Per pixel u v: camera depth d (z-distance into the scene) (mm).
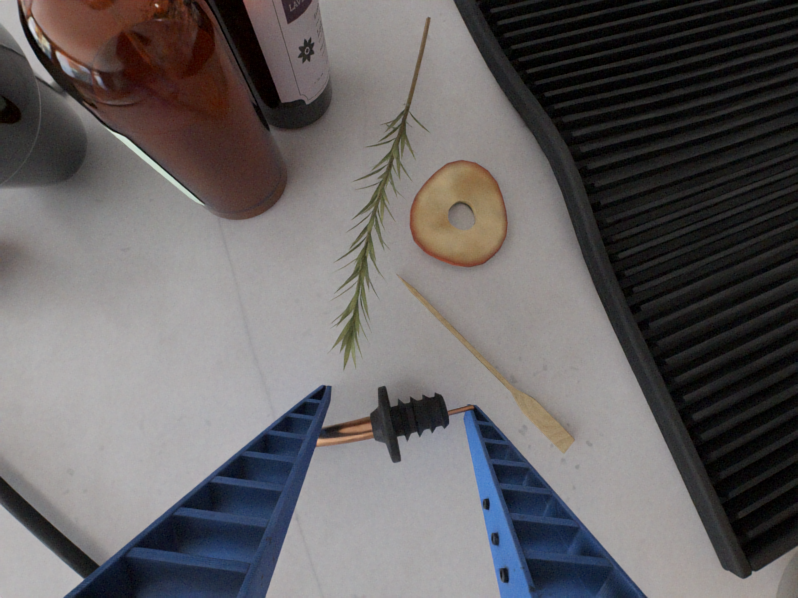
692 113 186
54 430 138
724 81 187
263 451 109
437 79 184
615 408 157
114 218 156
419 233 160
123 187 159
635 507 149
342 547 138
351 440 129
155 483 137
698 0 205
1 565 127
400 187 170
